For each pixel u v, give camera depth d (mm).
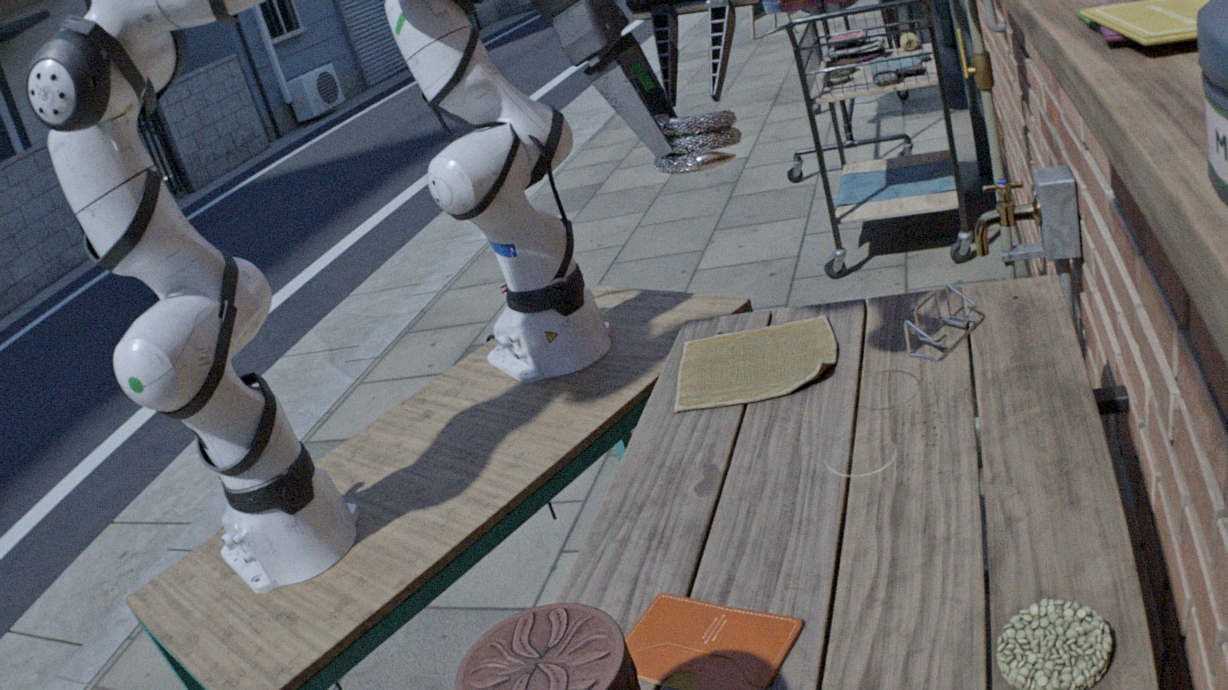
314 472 1151
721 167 4675
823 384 1062
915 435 923
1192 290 194
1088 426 843
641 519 934
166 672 2185
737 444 1006
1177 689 836
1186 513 796
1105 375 1318
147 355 939
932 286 2901
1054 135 1585
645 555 881
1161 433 915
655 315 1548
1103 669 583
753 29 7813
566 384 1417
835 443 953
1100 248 1229
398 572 1098
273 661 1000
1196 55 292
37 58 811
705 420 1068
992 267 2896
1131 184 252
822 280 3171
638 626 788
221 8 826
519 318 1444
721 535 875
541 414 1355
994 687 618
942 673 647
